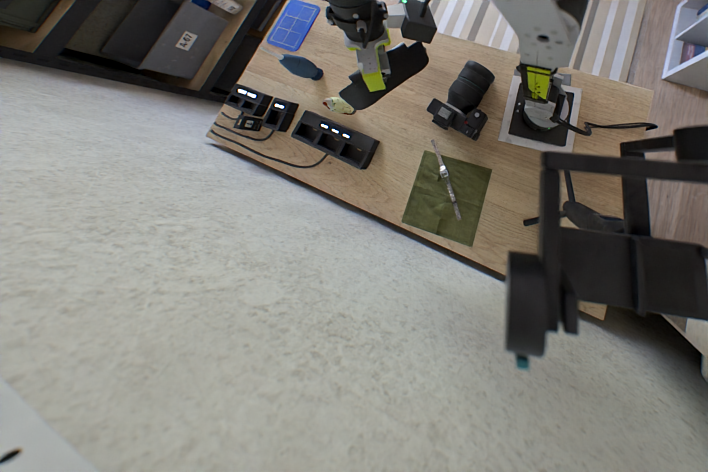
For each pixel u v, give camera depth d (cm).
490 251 51.9
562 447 23.3
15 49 72.0
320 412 19.4
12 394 13.6
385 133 61.5
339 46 69.9
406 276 40.9
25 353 16.8
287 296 28.7
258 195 49.6
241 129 61.2
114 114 64.1
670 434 29.1
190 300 24.3
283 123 63.1
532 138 54.3
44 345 17.5
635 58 147.6
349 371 23.1
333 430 18.6
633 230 23.9
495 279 50.9
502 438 22.2
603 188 52.4
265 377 20.3
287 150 63.5
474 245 52.5
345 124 63.4
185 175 47.0
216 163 57.2
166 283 25.1
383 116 62.7
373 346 26.5
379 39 32.4
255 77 70.6
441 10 172.3
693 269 19.3
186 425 16.2
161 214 34.5
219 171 53.8
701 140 14.6
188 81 117.8
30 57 74.5
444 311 35.9
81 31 104.8
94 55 108.7
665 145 19.3
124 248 27.2
